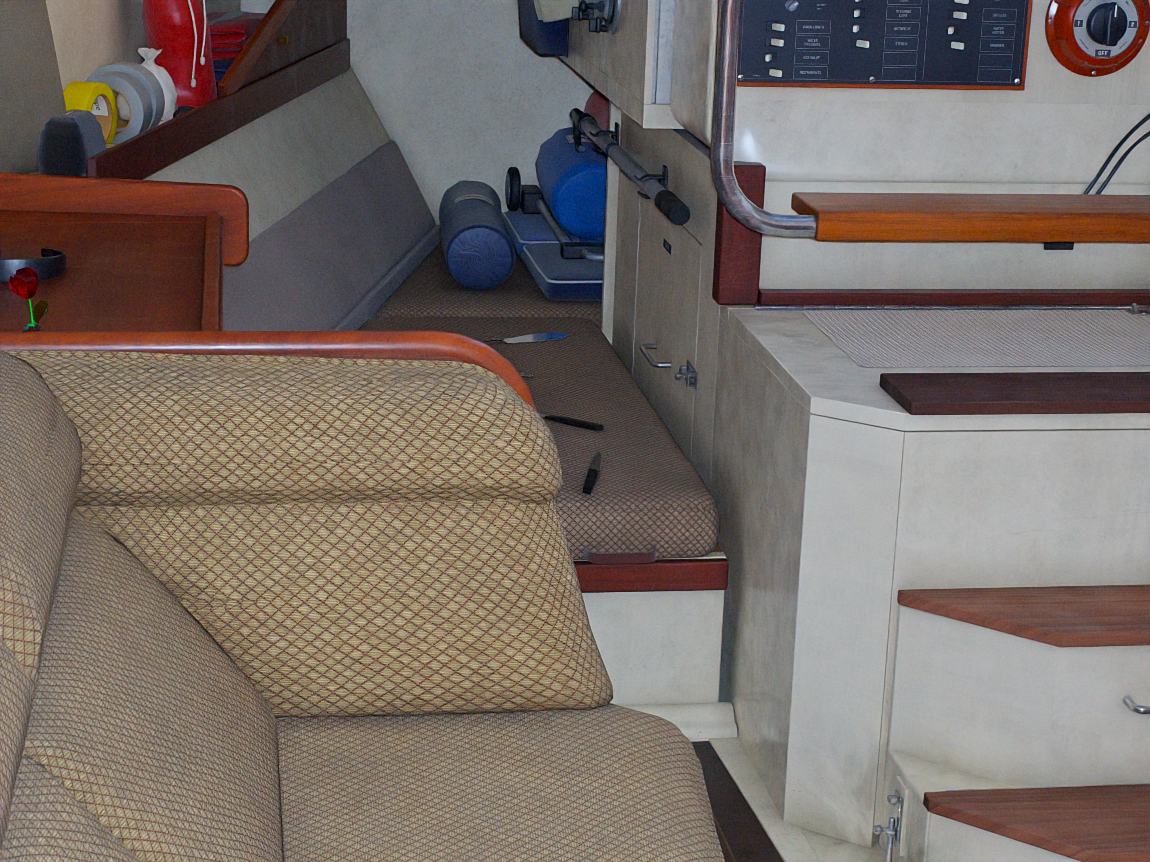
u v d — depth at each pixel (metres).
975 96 3.349
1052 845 2.626
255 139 4.120
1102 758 2.774
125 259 2.969
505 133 5.056
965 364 3.033
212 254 2.904
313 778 2.143
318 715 2.279
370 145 4.841
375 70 4.973
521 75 5.025
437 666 2.279
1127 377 2.928
